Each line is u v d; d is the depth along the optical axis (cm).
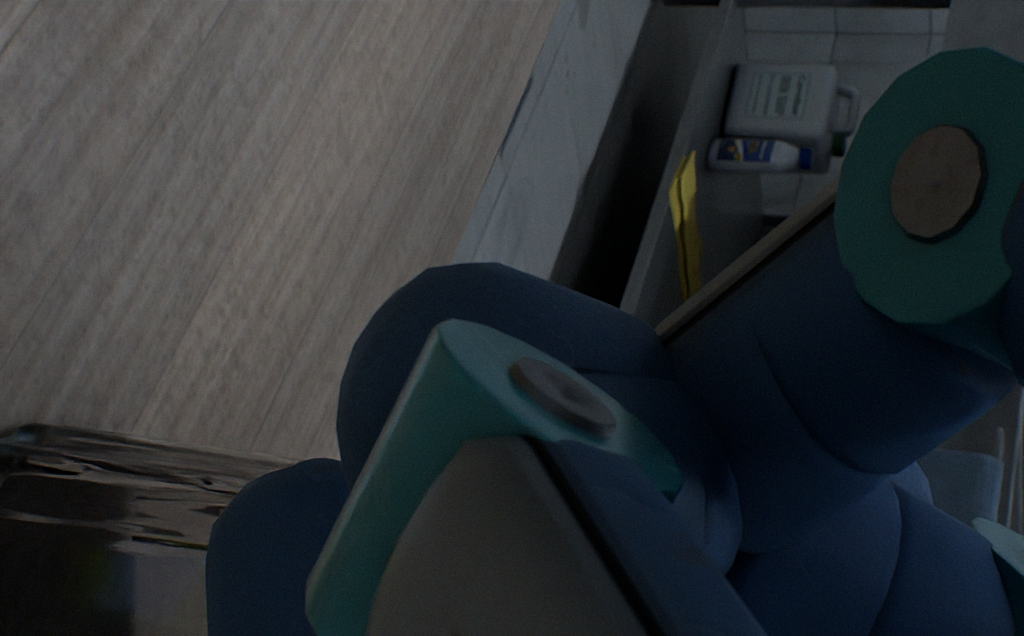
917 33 452.2
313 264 44.4
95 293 35.2
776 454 10.1
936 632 11.0
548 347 9.7
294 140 43.0
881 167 9.7
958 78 9.5
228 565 13.5
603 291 358.2
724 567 10.4
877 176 9.7
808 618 10.9
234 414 41.0
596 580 6.8
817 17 458.6
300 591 13.2
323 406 45.5
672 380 10.5
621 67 360.8
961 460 260.1
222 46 39.4
